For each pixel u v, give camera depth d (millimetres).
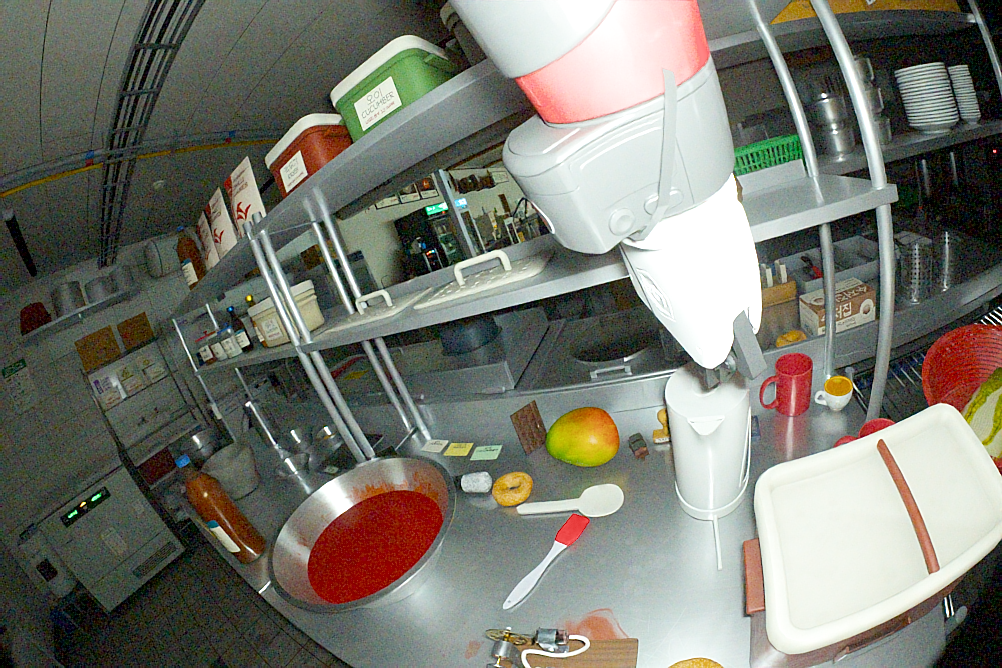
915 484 112
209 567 1504
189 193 2280
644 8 77
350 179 665
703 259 135
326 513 646
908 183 1464
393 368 1002
